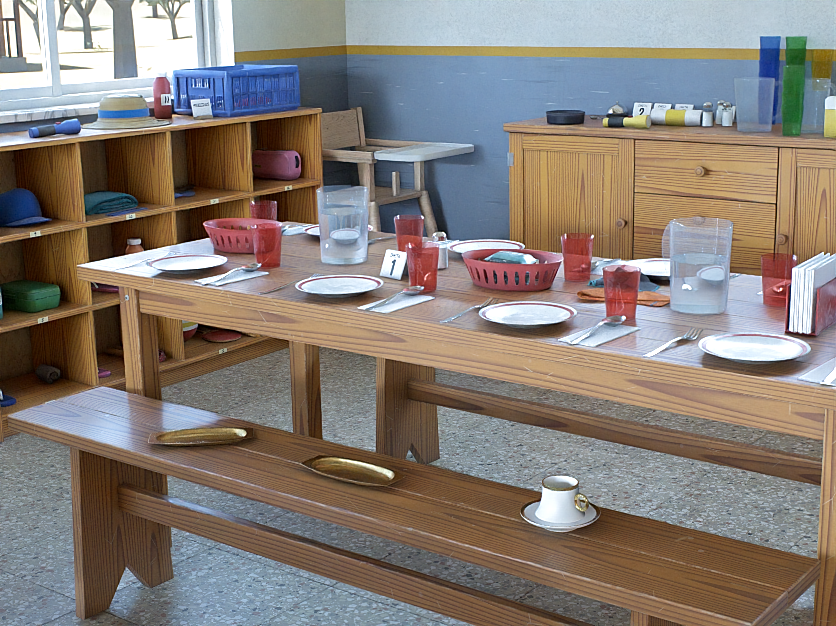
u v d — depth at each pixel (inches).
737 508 139.32
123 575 125.87
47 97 186.36
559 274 117.09
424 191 218.86
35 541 134.23
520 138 190.44
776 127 178.09
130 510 117.41
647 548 86.60
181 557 129.74
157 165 182.82
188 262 124.41
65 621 116.59
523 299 107.70
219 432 111.06
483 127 215.45
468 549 87.75
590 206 185.96
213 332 201.31
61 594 122.13
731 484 146.15
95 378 175.88
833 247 165.61
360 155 206.53
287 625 115.16
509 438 162.92
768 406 87.25
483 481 99.22
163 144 181.22
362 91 229.40
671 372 88.52
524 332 97.12
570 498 89.19
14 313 169.87
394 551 130.23
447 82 218.04
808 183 165.94
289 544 105.61
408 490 97.70
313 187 207.93
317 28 223.09
